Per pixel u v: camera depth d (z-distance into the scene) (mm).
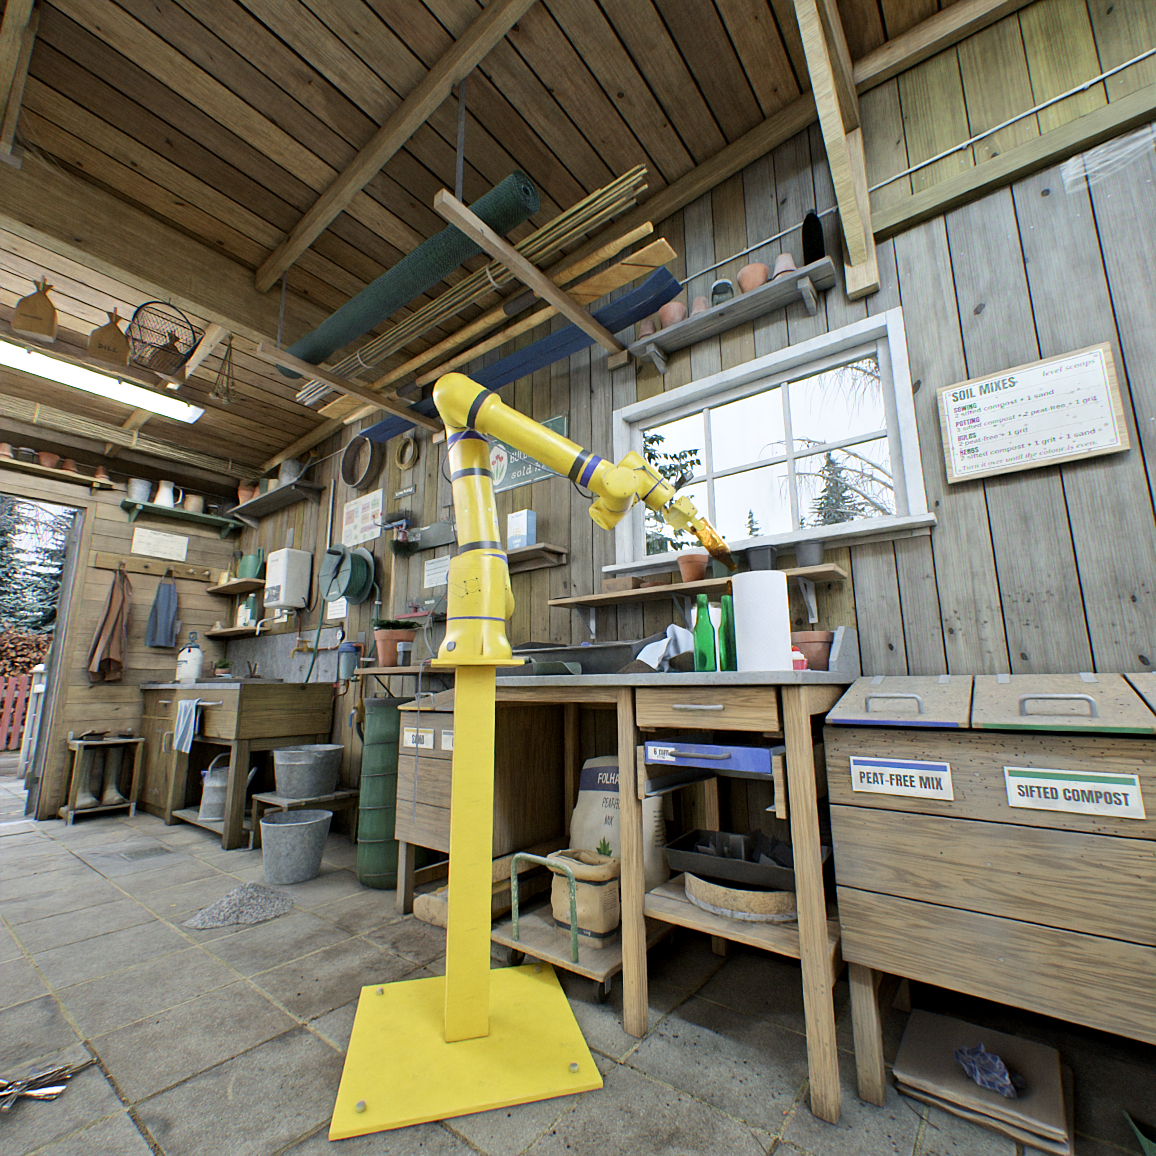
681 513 1716
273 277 2523
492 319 2238
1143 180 1420
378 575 3332
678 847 1546
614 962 1478
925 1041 1240
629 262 1952
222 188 2197
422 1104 1102
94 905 2157
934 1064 1164
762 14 1745
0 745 7283
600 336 2272
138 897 2242
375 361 2551
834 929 1260
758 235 2077
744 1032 1344
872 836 1157
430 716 2084
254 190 2214
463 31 1742
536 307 2787
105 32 1689
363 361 2535
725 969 1643
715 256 2193
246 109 1923
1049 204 1534
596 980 1472
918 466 1643
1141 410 1362
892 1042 1303
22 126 1932
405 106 1912
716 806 1798
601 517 1721
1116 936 923
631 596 2023
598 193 1718
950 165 1705
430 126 2021
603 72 1877
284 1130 1056
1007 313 1559
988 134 1650
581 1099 1131
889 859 1133
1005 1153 992
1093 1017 927
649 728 1441
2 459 3520
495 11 1646
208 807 3157
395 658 2693
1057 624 1403
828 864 1392
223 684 3132
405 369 2587
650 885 1729
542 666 1647
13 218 1949
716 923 1297
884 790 1152
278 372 3353
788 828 1728
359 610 3407
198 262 2411
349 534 3599
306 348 2449
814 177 1971
